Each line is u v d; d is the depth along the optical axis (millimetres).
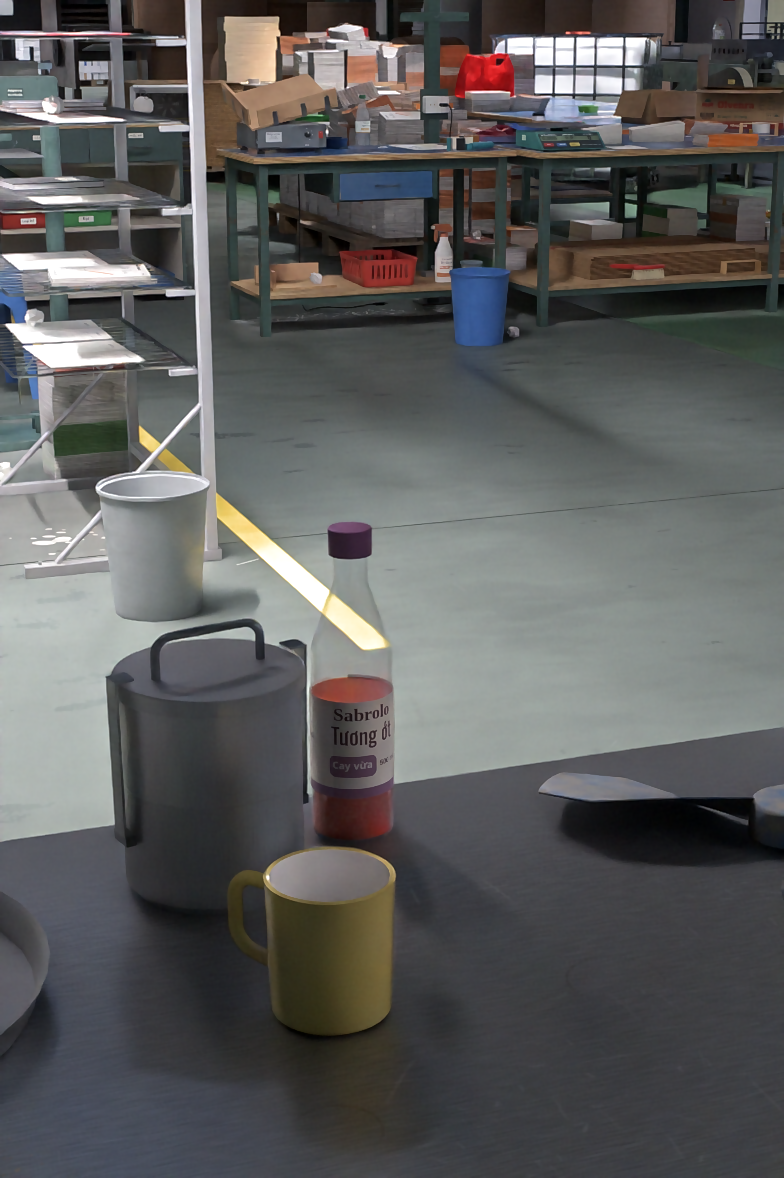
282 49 15439
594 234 9331
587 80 14444
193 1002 1171
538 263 8321
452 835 1408
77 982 1196
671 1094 1070
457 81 11973
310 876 1175
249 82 16338
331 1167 1003
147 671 1284
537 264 9036
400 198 8187
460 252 8877
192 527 4279
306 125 8119
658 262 8650
